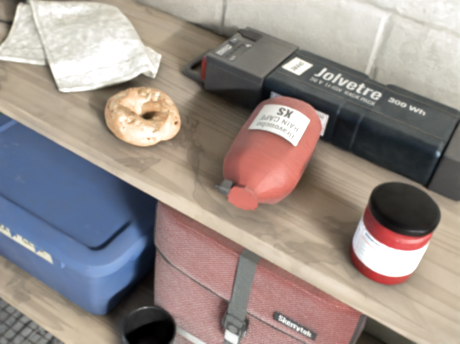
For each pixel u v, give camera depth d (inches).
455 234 23.96
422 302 21.00
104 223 36.25
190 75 30.33
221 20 34.33
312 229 23.18
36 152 40.59
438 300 21.16
